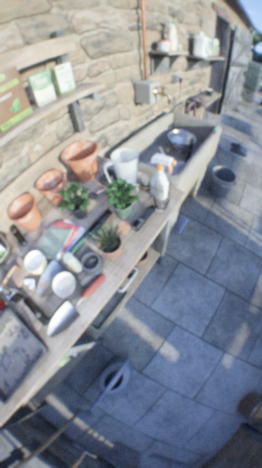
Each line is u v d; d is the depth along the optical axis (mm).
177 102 1612
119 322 1329
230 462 371
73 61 571
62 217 792
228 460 404
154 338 1248
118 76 841
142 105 1186
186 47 1104
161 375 1084
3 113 389
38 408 788
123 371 942
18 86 371
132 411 923
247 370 1004
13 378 425
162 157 631
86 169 821
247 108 3501
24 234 757
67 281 616
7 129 428
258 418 585
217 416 816
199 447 648
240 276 1448
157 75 1106
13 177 697
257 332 1166
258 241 1609
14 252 710
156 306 1382
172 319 1317
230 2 867
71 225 748
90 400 976
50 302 597
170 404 940
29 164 737
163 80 1188
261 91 4735
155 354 1181
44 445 427
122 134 1200
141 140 1263
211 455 563
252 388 900
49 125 718
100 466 513
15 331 529
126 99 1021
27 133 641
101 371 1121
